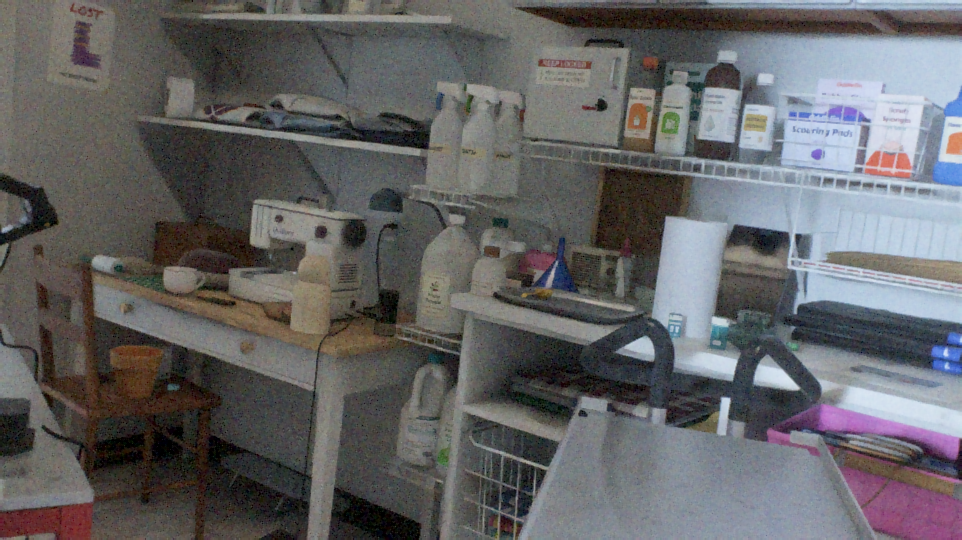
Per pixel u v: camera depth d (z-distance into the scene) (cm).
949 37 201.5
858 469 162.1
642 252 245.1
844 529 101.5
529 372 232.3
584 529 93.0
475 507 223.1
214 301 271.3
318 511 243.0
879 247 211.5
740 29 226.5
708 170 234.6
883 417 159.0
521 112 253.5
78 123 306.5
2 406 132.8
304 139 270.1
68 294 252.3
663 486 108.5
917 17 197.0
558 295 218.8
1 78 283.3
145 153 328.0
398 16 256.8
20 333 302.9
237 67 336.8
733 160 230.7
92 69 306.8
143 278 296.3
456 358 278.8
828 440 167.5
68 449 134.2
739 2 194.6
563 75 227.4
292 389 326.8
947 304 203.7
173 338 277.3
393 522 301.0
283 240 282.2
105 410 257.4
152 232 335.6
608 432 127.9
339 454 314.5
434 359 247.6
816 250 219.7
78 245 313.8
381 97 297.5
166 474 336.5
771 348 135.1
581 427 128.7
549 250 255.2
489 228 274.7
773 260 216.5
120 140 319.5
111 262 294.4
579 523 94.4
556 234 261.3
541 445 243.2
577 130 225.7
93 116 310.2
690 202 237.7
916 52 205.5
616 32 248.1
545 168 262.6
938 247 204.4
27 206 181.4
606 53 220.4
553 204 261.5
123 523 292.6
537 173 237.2
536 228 265.1
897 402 154.9
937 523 155.8
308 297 243.8
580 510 97.9
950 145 176.9
